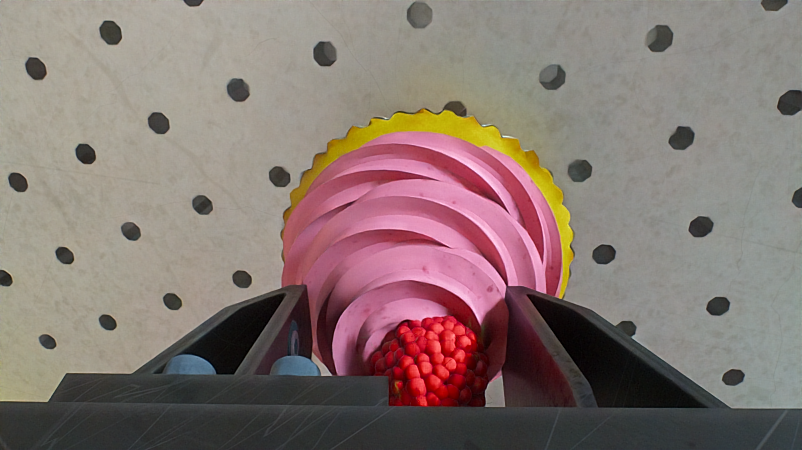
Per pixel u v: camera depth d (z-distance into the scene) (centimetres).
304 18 13.9
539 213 11.6
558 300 9.3
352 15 13.7
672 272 15.3
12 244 17.4
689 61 13.3
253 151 15.4
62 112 15.5
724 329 15.8
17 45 15.0
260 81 14.6
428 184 10.5
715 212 14.6
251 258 16.7
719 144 13.9
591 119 14.0
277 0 13.8
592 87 13.7
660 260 15.2
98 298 17.8
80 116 15.5
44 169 16.3
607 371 8.6
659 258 15.2
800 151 13.8
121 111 15.3
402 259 9.6
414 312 9.3
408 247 9.6
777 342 15.8
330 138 15.0
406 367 8.6
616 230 15.1
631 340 8.2
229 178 15.7
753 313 15.5
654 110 13.8
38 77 15.5
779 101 14.3
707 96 13.5
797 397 16.4
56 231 17.1
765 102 13.4
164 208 16.3
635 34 13.2
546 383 7.3
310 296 10.8
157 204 16.3
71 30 14.6
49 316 18.3
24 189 16.9
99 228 16.8
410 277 9.2
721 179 14.2
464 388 8.6
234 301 17.3
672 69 13.4
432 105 14.3
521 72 13.8
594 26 13.2
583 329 8.8
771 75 13.2
